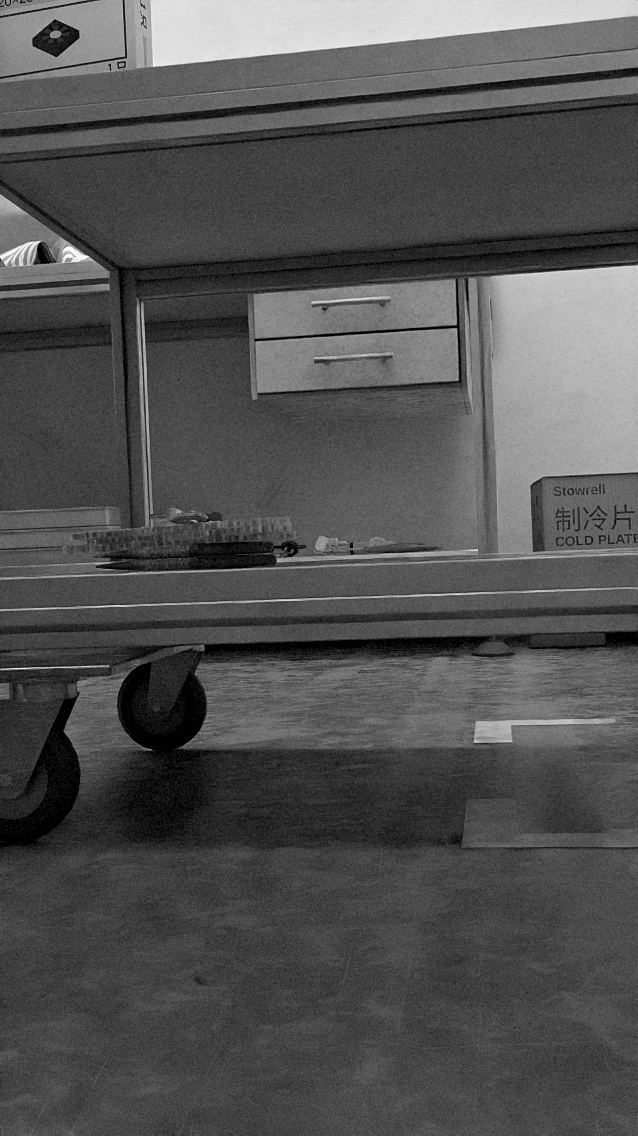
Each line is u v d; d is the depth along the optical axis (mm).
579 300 2841
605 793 994
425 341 2279
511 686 1764
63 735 902
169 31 2971
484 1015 537
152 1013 555
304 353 2314
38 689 880
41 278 2375
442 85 803
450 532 2897
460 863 793
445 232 1218
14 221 3040
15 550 2617
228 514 2976
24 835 898
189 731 1289
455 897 717
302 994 571
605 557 795
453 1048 503
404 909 698
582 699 1587
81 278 2363
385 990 571
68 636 849
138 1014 555
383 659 2278
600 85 788
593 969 588
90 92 839
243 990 579
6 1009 568
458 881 751
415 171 1018
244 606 830
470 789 1032
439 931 655
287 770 1157
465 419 2886
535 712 1484
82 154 861
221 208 1102
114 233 1172
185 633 837
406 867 789
